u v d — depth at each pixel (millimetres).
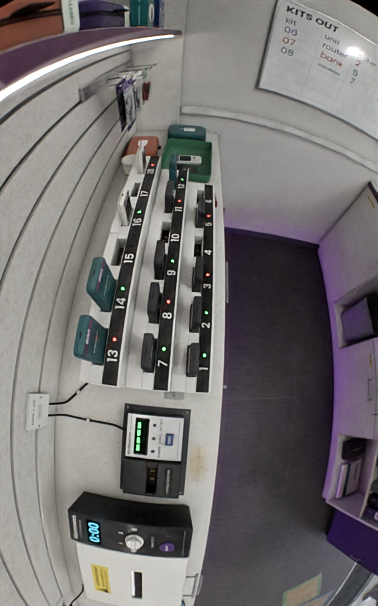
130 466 432
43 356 464
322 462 1229
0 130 185
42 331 450
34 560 199
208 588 794
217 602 694
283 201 1377
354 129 677
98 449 486
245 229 1744
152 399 540
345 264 1360
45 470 401
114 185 774
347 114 604
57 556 295
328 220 1447
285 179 1187
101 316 434
